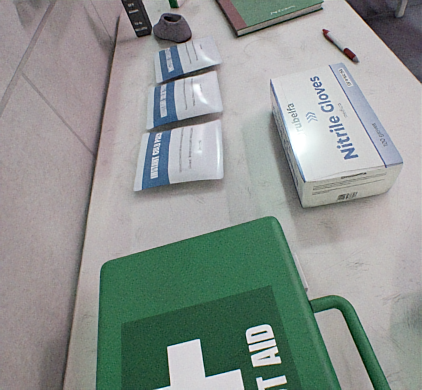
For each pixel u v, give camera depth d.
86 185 0.516
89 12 0.699
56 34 0.526
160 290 0.278
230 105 0.537
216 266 0.280
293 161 0.377
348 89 0.405
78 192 0.486
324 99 0.404
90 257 0.419
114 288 0.289
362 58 0.533
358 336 0.230
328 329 0.305
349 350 0.291
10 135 0.363
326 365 0.218
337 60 0.545
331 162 0.344
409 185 0.376
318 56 0.563
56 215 0.417
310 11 0.656
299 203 0.396
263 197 0.413
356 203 0.378
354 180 0.340
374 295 0.314
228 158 0.467
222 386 0.224
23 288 0.330
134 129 0.558
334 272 0.336
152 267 0.293
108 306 0.280
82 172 0.512
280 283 0.258
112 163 0.519
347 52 0.539
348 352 0.290
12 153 0.359
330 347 0.296
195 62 0.598
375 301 0.310
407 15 1.740
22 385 0.300
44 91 0.453
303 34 0.616
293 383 0.215
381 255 0.335
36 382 0.318
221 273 0.275
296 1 0.665
